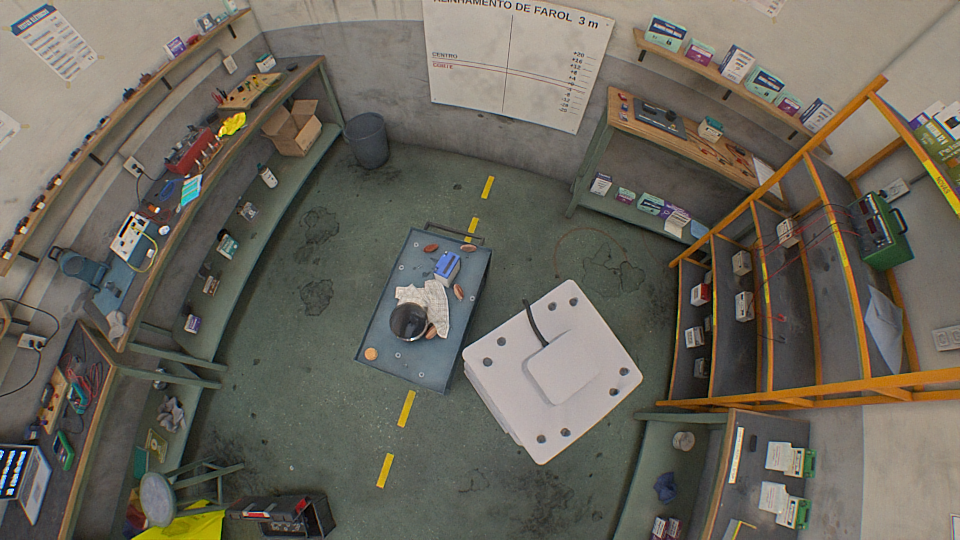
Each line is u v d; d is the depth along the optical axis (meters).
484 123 1.936
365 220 2.048
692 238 1.824
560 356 0.828
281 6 1.256
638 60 1.151
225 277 1.645
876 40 0.434
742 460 0.698
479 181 2.192
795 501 0.545
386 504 1.346
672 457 1.270
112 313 0.789
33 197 0.521
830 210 0.628
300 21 1.369
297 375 1.617
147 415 1.216
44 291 0.626
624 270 1.932
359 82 1.829
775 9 0.605
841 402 0.591
